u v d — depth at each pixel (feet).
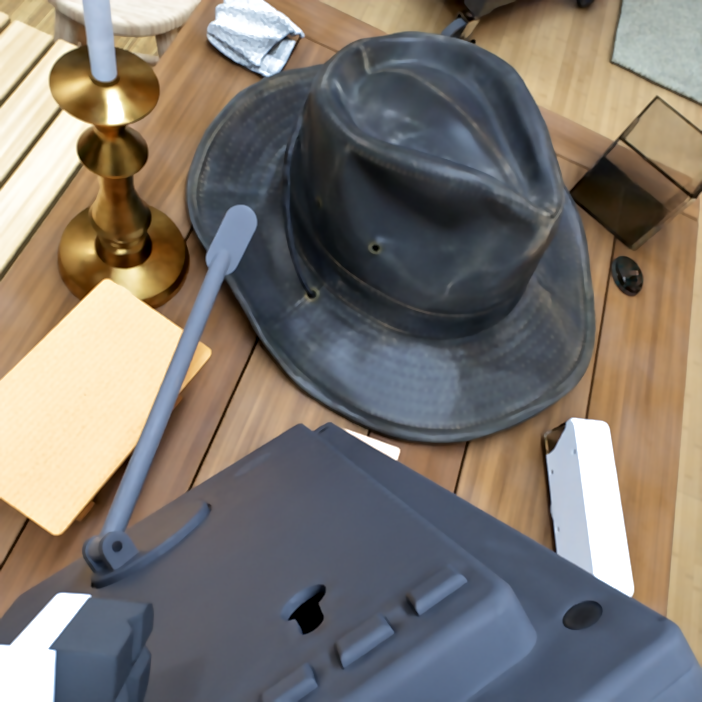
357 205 1.327
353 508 0.448
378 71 1.406
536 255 1.339
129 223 1.274
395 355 1.492
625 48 6.239
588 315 1.701
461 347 1.517
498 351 1.545
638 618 0.248
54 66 0.989
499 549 0.349
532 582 0.306
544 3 6.286
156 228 1.458
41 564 1.181
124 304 1.196
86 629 0.296
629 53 6.250
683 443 4.618
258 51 1.739
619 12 6.545
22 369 1.104
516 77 1.361
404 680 0.251
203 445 1.342
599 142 2.030
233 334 1.458
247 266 1.522
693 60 6.487
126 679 0.313
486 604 0.261
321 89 1.324
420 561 0.323
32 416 1.077
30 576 1.169
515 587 0.309
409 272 1.375
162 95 1.673
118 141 1.090
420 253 1.362
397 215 1.334
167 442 1.326
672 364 1.747
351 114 1.354
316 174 1.357
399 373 1.485
